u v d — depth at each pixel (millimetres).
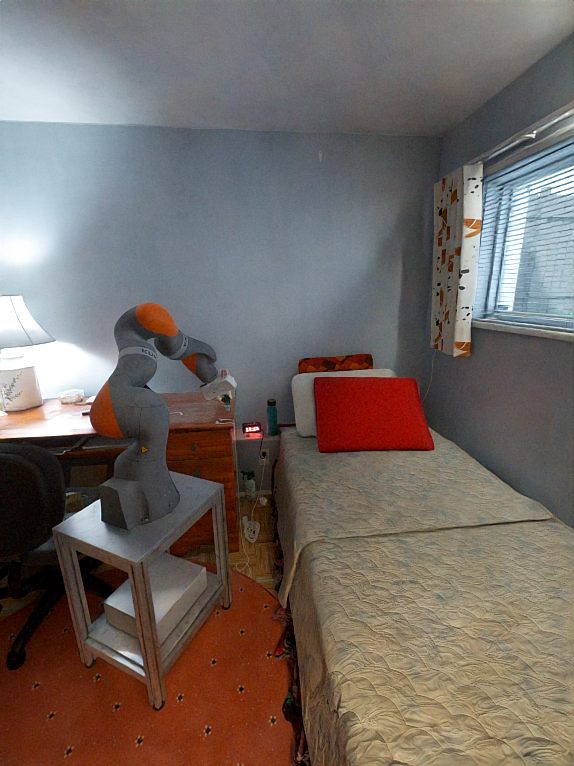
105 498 1123
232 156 2007
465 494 1480
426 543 1200
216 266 2150
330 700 816
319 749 837
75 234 2016
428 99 1705
